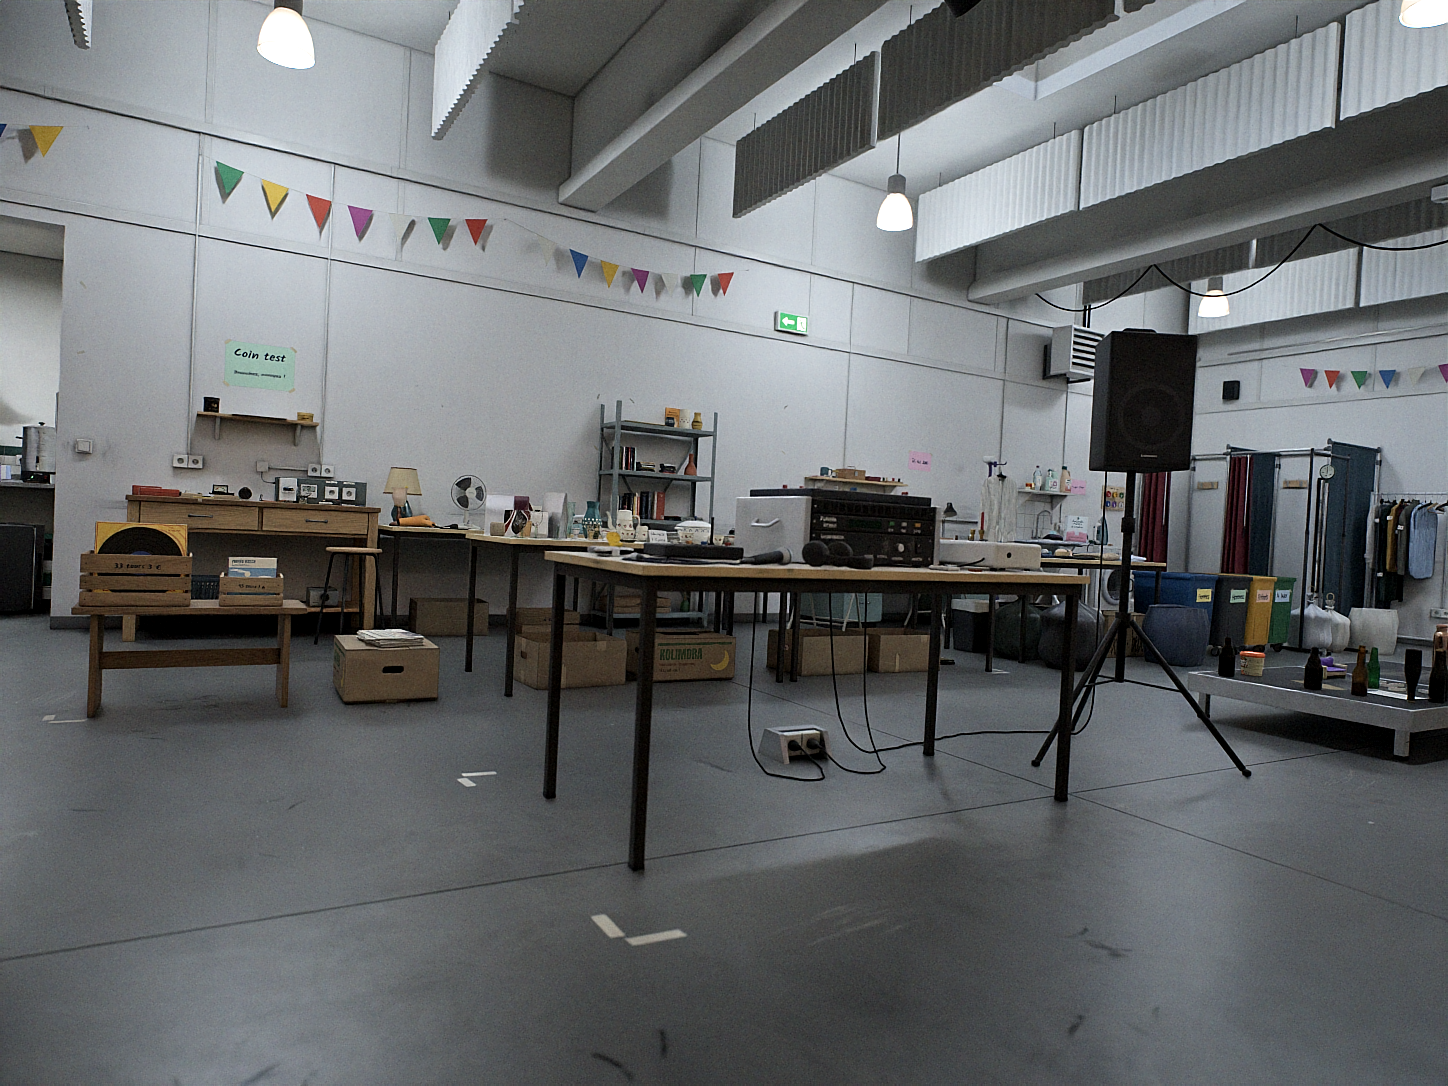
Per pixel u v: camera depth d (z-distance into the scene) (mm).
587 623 7495
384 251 6591
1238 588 7381
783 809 2747
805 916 1989
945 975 1751
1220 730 4320
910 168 8324
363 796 2669
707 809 2710
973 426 9631
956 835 2586
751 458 8247
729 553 2766
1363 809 3071
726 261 8032
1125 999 1693
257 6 6121
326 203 6342
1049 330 10162
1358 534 9584
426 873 2121
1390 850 2648
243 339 6159
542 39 6410
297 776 2834
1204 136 6159
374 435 6607
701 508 8005
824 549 2545
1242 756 3786
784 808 2758
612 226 7444
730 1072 1404
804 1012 1590
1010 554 2962
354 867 2135
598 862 2244
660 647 4833
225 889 1977
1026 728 4138
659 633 5079
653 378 7719
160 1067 1345
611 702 4256
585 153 7002
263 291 6208
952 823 2694
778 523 2820
